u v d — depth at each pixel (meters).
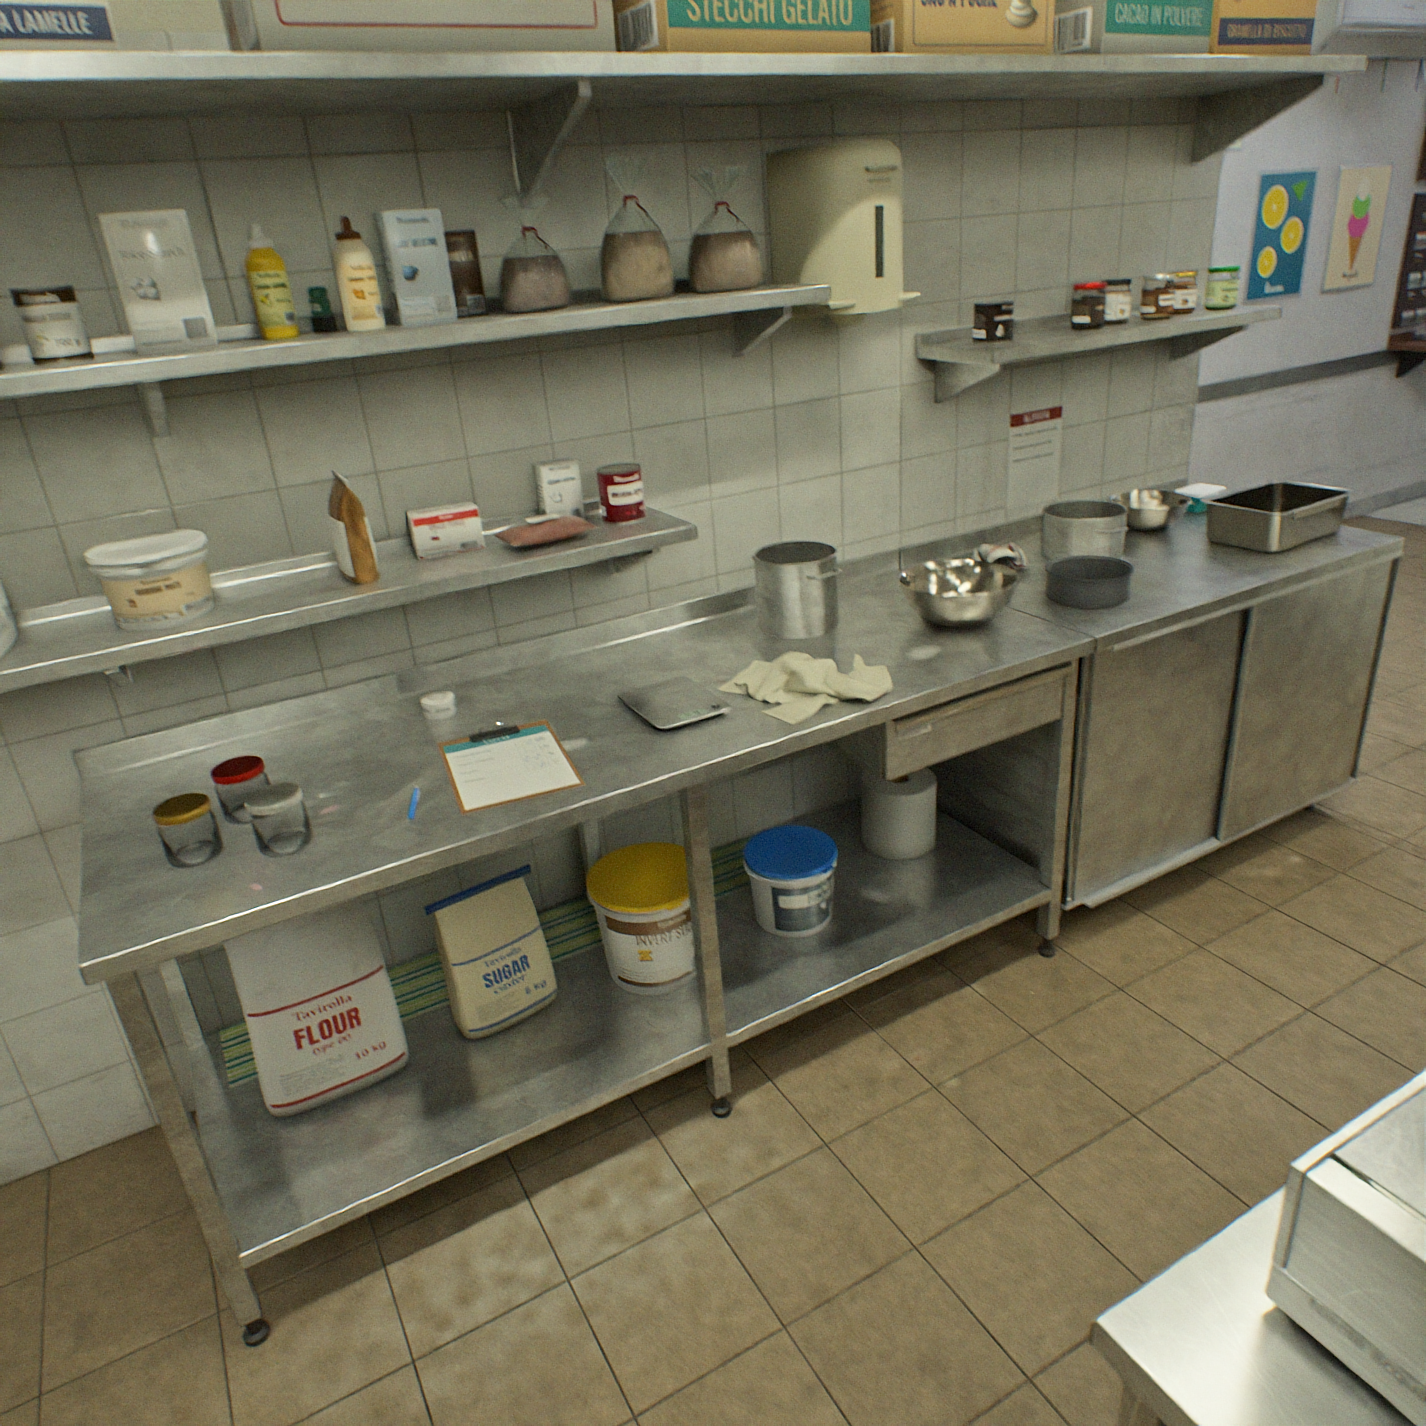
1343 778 3.169
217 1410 1.819
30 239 1.807
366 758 2.093
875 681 2.248
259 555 2.153
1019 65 2.163
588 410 2.397
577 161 2.208
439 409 2.234
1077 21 2.335
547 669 2.464
